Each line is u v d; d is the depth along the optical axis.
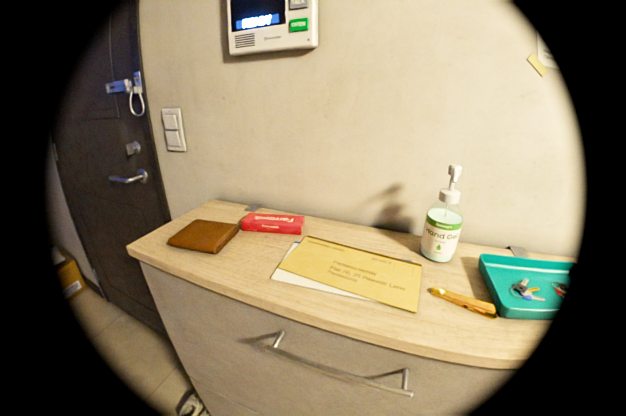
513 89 0.355
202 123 0.606
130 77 0.650
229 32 0.472
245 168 0.605
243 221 0.500
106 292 1.376
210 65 0.541
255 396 0.497
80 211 1.104
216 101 0.568
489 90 0.370
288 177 0.569
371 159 0.484
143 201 0.826
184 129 0.636
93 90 0.742
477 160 0.413
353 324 0.293
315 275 0.372
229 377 0.505
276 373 0.419
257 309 0.365
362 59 0.426
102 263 1.215
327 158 0.517
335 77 0.454
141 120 0.678
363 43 0.416
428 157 0.444
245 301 0.349
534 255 0.405
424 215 0.483
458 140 0.415
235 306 0.384
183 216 0.566
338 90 0.461
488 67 0.358
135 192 0.827
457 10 0.345
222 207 0.615
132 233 0.939
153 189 0.778
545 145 0.361
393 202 0.498
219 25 0.499
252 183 0.613
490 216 0.436
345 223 0.537
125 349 1.115
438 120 0.416
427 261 0.409
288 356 0.320
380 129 0.458
